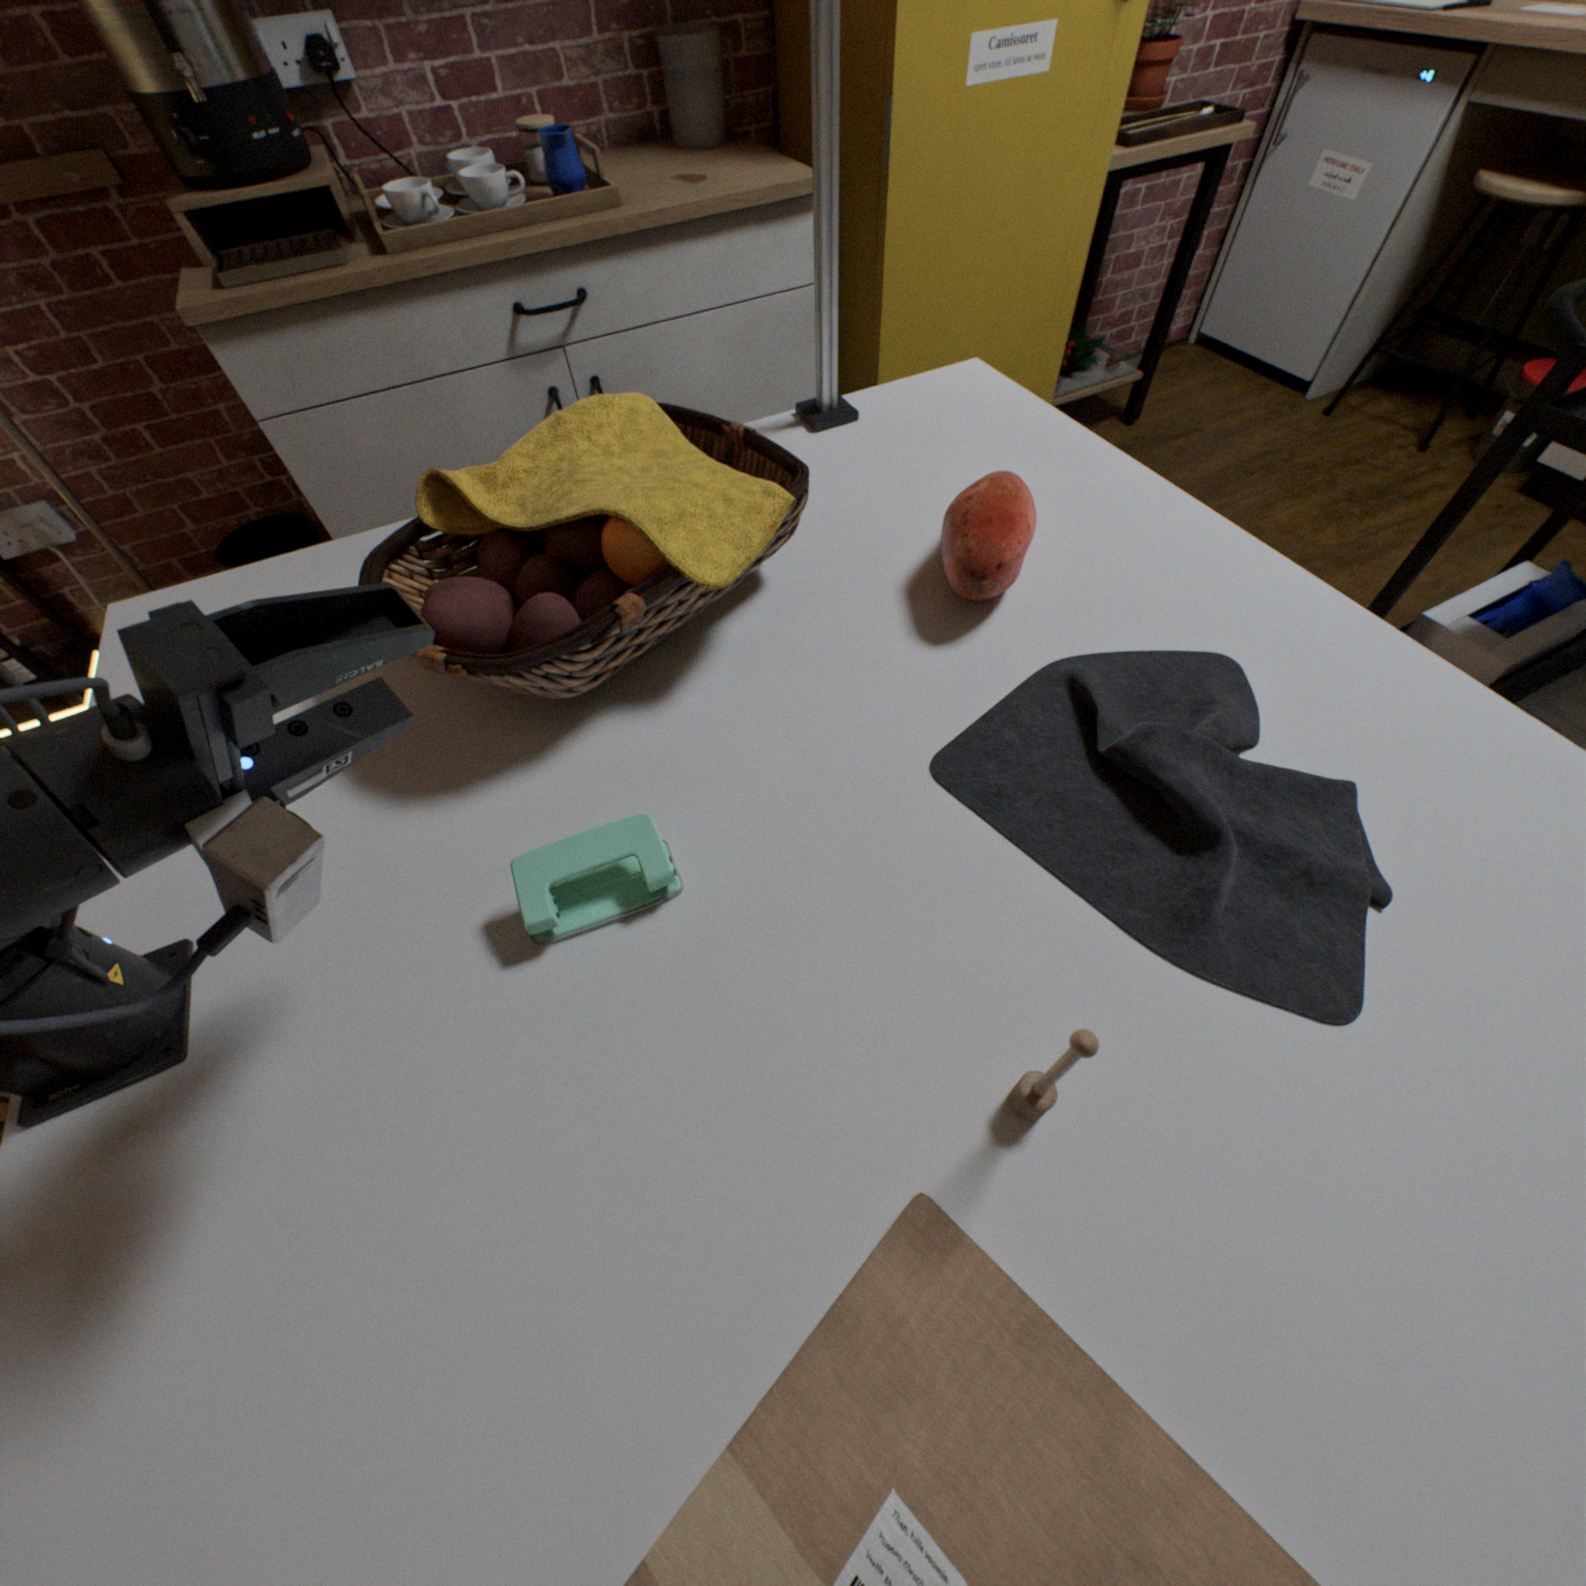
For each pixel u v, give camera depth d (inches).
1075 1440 12.03
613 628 19.96
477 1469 12.32
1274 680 22.42
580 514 20.99
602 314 55.37
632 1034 16.72
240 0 43.55
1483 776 19.85
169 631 8.47
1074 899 18.23
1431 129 75.35
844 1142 15.11
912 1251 13.75
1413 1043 15.72
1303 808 19.29
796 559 27.46
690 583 22.07
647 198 53.01
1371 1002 16.30
